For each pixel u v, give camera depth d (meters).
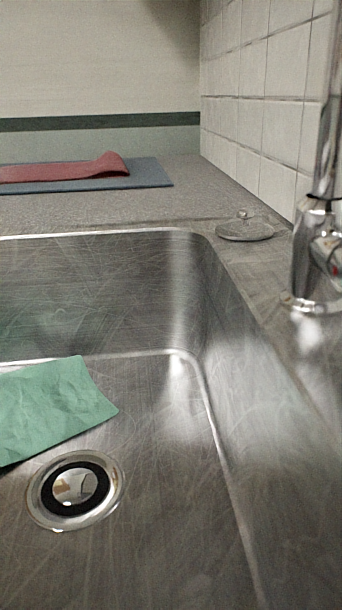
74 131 1.147
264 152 0.625
